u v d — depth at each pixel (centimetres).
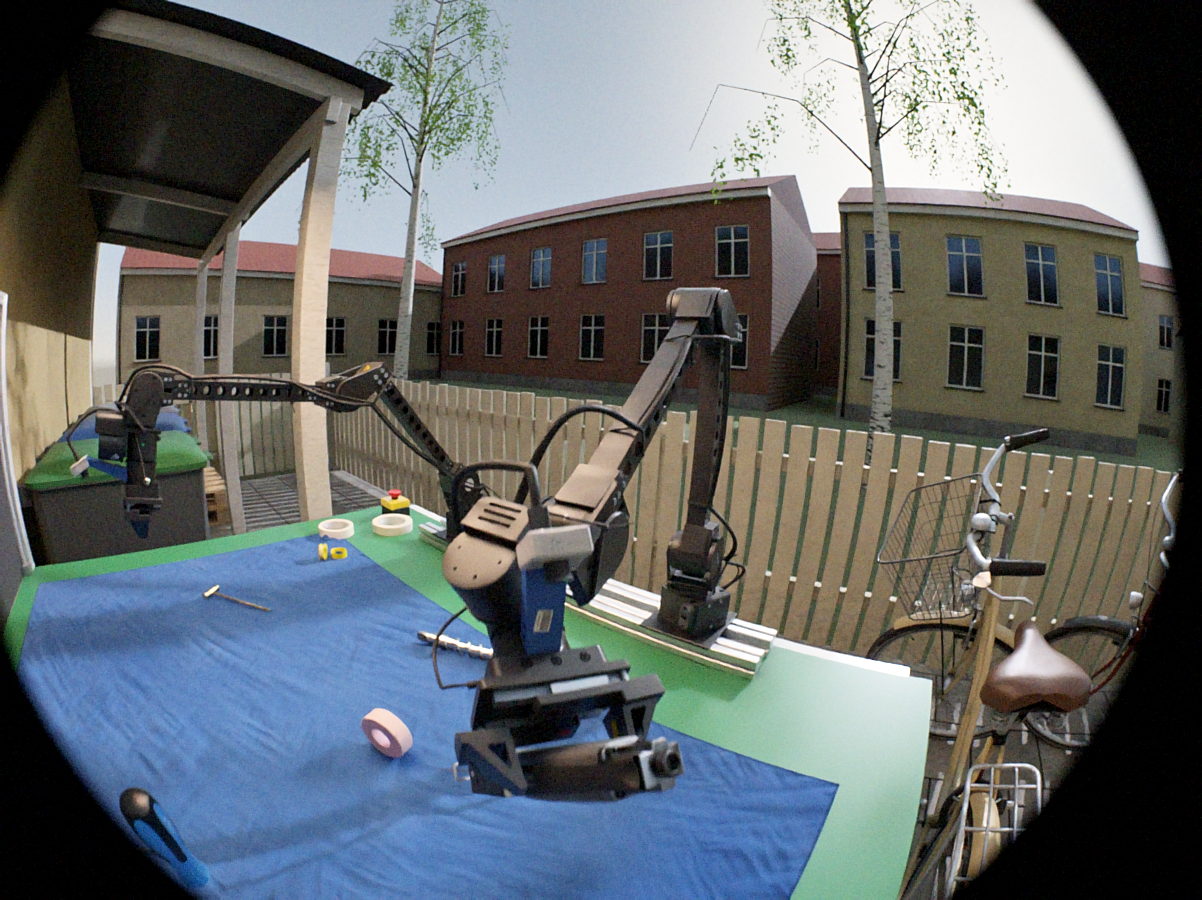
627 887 30.1
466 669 69.8
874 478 169.7
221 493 295.4
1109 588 91.0
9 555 45.3
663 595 80.8
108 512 88.8
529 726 27.4
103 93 85.7
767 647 73.3
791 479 193.5
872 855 27.3
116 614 57.1
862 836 30.7
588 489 41.0
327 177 126.2
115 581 67.7
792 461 192.8
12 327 72.7
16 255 67.9
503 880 30.7
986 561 65.5
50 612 46.2
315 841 30.4
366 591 92.1
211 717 44.0
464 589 28.8
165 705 41.9
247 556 98.0
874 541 169.7
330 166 126.1
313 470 136.2
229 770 36.0
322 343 135.0
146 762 29.9
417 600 91.3
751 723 56.2
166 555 87.4
